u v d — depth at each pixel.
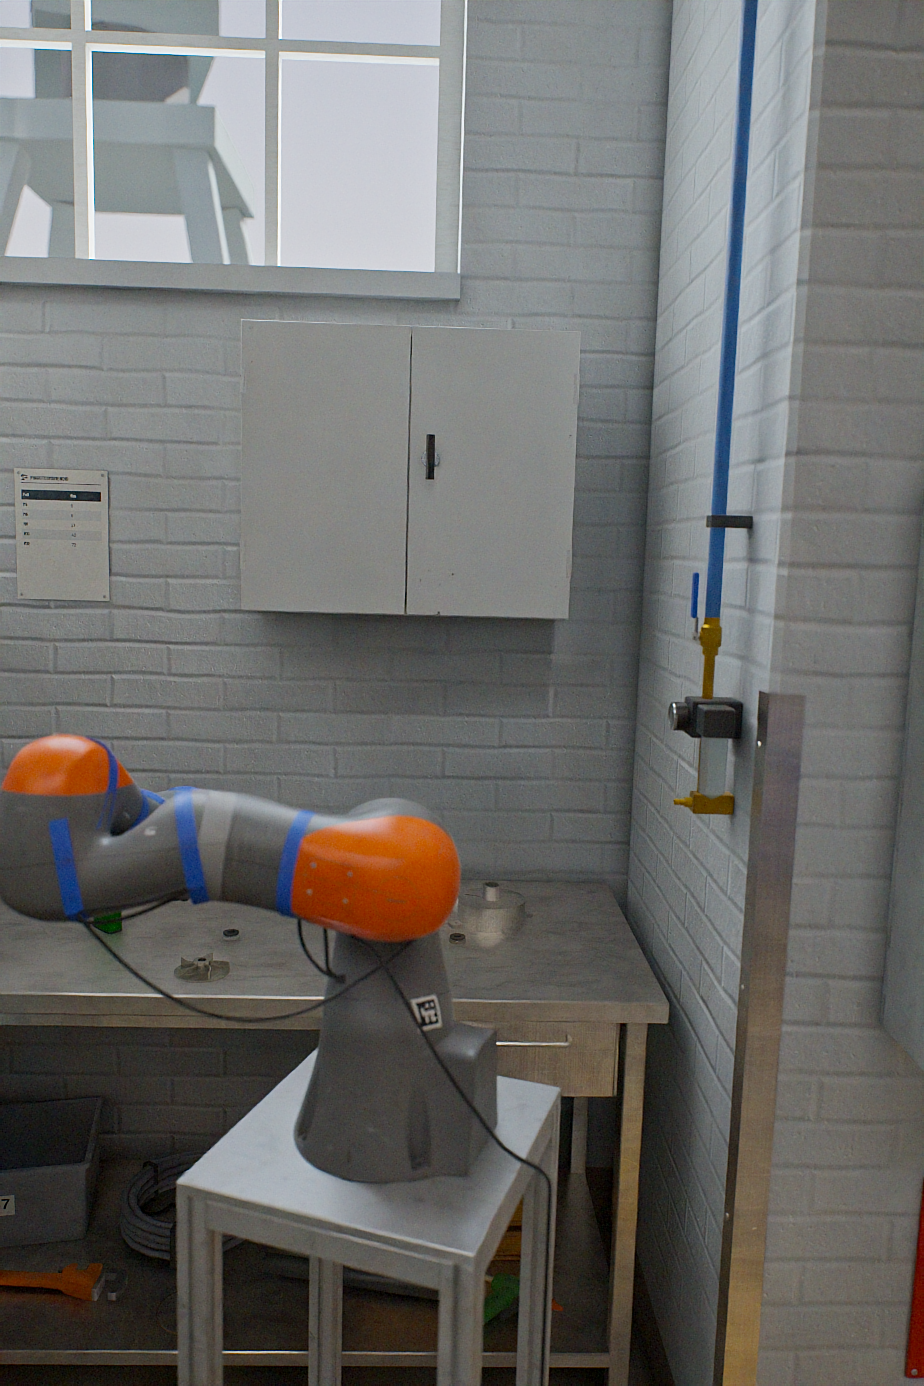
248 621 2.512
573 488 2.249
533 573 2.271
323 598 2.266
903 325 1.486
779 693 1.553
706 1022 1.858
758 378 1.650
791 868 1.587
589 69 2.367
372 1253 1.217
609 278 2.429
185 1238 1.298
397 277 2.382
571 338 2.207
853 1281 1.685
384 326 2.194
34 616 2.497
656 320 2.444
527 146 2.385
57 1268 2.241
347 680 2.538
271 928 2.234
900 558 1.531
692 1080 1.944
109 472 2.457
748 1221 1.663
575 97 2.374
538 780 2.583
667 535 2.265
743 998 1.641
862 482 1.514
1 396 2.427
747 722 1.663
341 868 1.248
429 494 2.243
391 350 2.201
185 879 1.270
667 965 2.166
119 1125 2.675
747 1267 1.674
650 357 2.455
